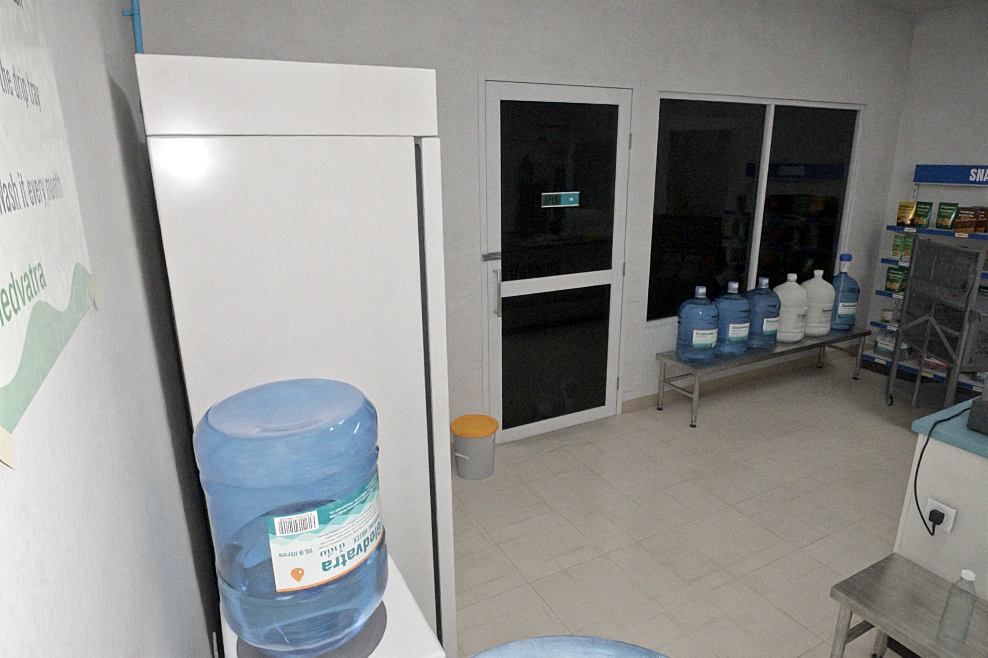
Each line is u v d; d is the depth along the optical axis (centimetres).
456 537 281.9
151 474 88.0
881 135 476.3
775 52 400.2
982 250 426.3
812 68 420.6
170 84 113.3
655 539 278.7
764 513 297.6
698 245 417.9
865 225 495.3
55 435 39.7
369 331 144.5
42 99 49.6
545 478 333.5
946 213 442.4
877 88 459.8
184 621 100.1
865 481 325.2
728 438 378.0
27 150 42.3
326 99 127.1
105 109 98.4
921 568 193.7
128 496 64.9
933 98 458.9
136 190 139.9
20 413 32.5
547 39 320.3
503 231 337.5
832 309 445.2
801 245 470.9
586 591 245.5
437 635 179.5
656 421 403.8
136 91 198.3
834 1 414.8
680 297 422.1
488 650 216.2
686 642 218.5
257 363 133.9
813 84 425.0
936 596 181.0
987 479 176.4
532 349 366.9
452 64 299.6
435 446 161.3
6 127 37.7
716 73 380.6
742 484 324.5
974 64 431.3
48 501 35.9
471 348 345.5
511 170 330.4
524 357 365.6
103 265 72.3
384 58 283.6
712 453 359.1
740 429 390.3
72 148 62.2
